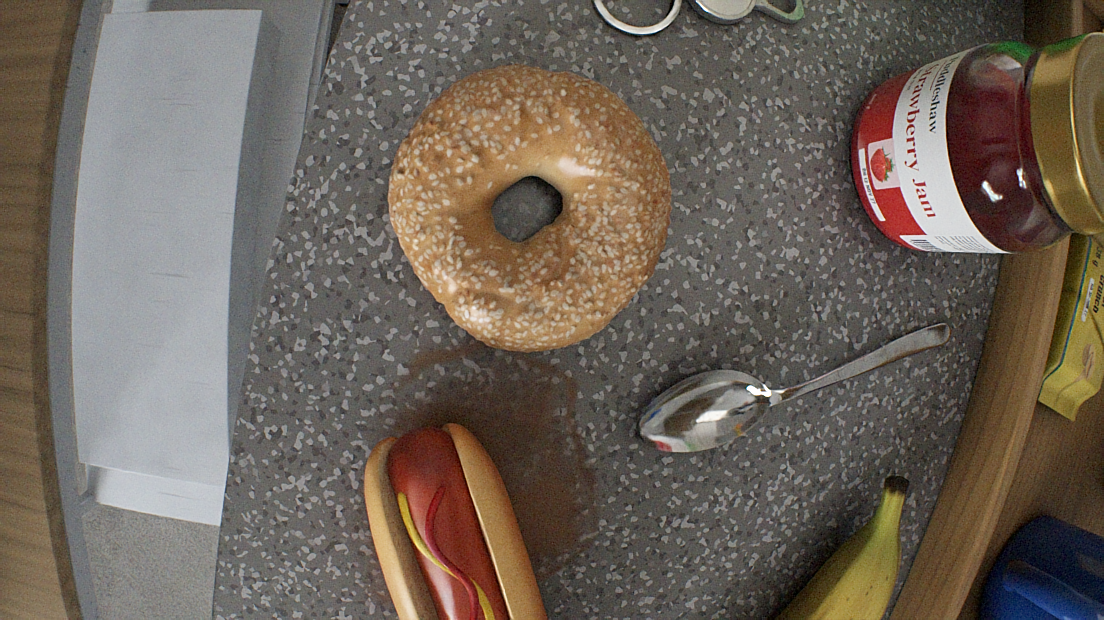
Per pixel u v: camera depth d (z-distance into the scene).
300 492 0.184
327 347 0.182
